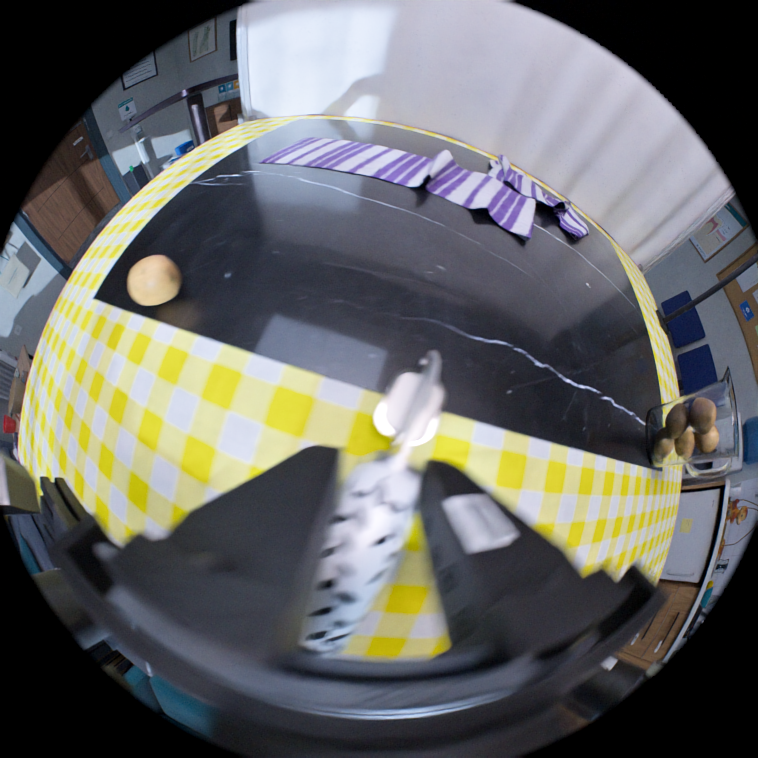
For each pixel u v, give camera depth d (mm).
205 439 129
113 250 154
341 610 55
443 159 231
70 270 630
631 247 383
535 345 187
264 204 193
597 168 255
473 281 195
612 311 247
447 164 245
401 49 138
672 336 821
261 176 212
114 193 714
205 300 153
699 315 549
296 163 226
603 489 162
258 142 256
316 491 63
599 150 202
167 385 132
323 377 153
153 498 106
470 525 55
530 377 176
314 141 259
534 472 156
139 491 104
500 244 224
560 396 177
